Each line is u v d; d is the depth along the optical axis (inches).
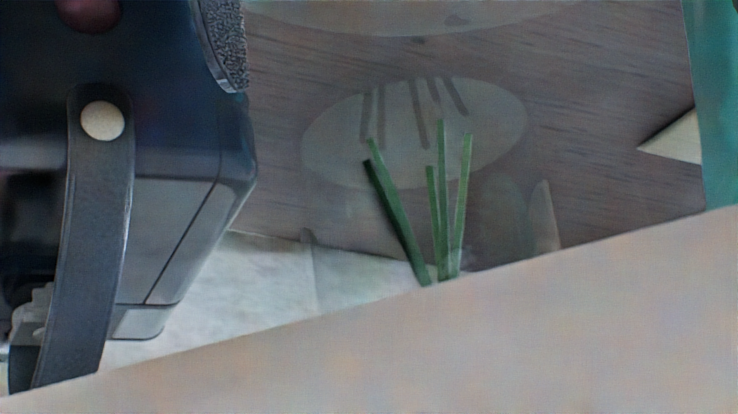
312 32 22.39
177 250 19.20
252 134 18.37
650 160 26.81
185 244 19.10
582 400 2.23
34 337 19.28
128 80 17.86
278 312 28.17
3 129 17.11
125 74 17.88
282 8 21.81
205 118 17.97
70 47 17.80
